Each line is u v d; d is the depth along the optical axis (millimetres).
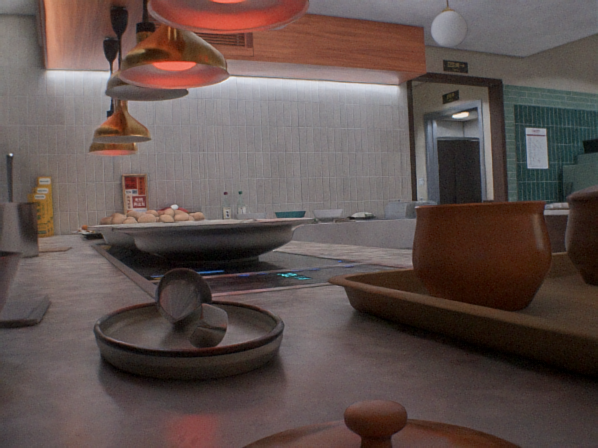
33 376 321
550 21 4586
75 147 4038
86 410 261
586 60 6164
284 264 987
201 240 984
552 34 4958
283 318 482
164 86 1686
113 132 2751
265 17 1185
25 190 3899
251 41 4105
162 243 1001
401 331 410
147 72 1647
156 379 312
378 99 5055
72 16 2951
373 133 5035
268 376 311
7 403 271
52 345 404
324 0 4021
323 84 4835
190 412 256
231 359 306
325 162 4844
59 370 334
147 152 4249
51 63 3816
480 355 331
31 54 3902
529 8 4267
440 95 6553
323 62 4337
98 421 246
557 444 199
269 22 1181
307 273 825
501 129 5623
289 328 439
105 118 4121
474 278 422
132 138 3043
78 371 331
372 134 5029
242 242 1002
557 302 467
